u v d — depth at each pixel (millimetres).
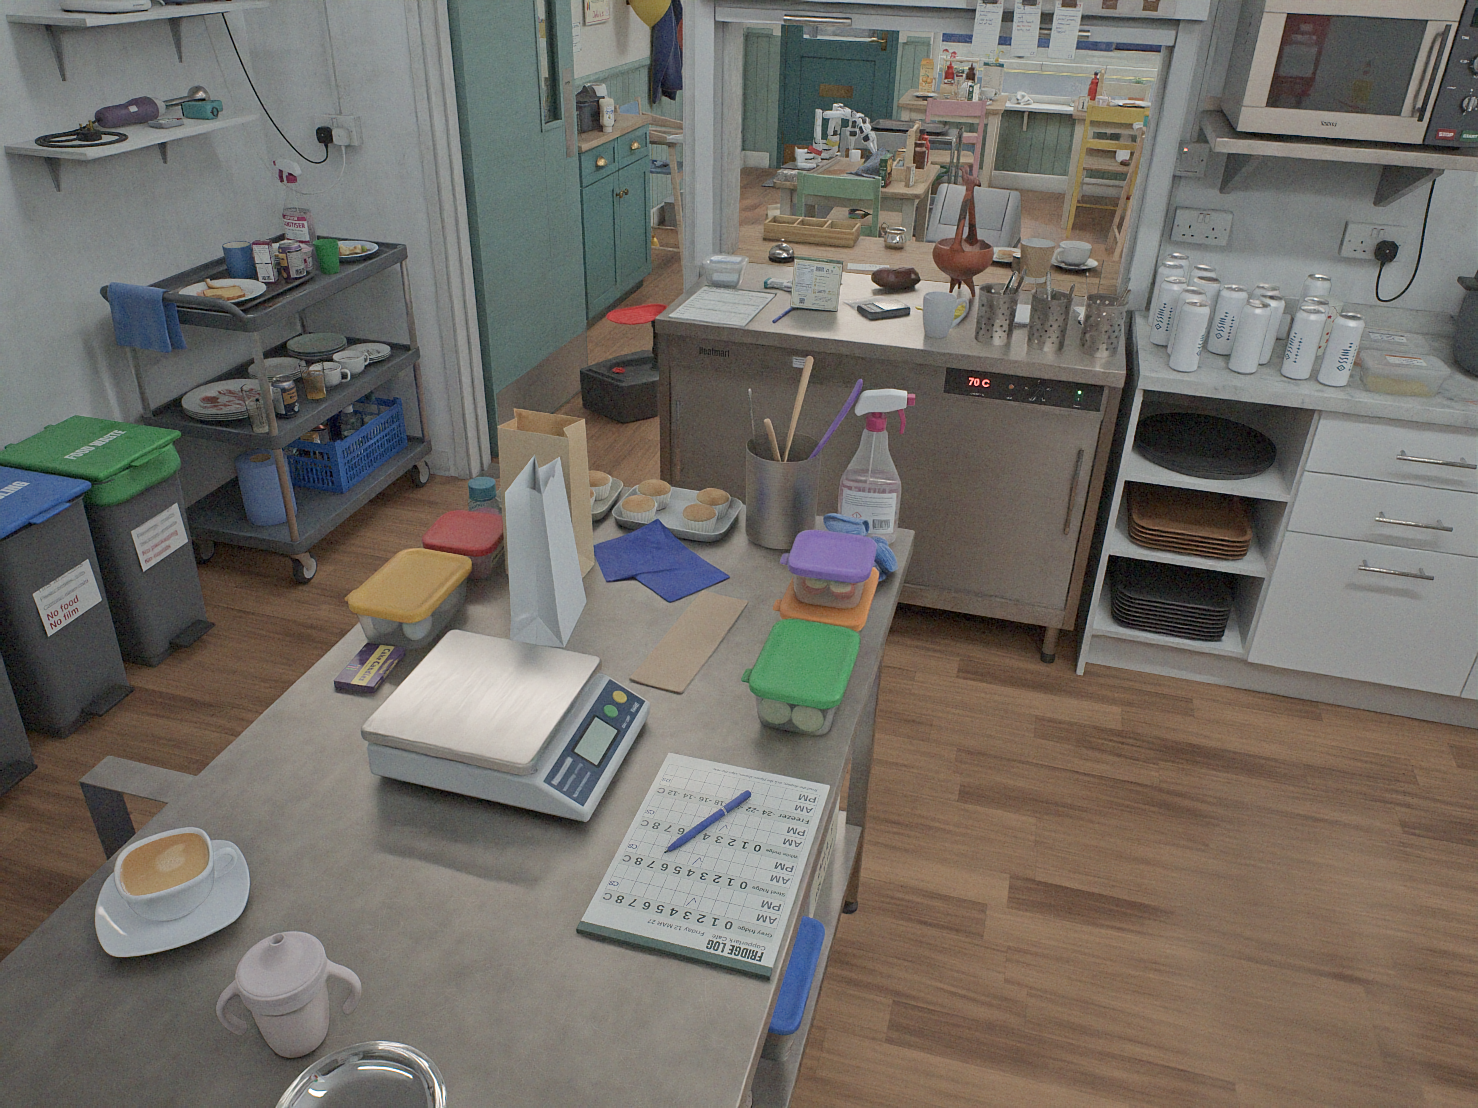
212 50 3380
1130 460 2902
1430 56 2342
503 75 3790
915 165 5138
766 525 1869
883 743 2849
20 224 2841
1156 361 2743
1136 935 2329
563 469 1669
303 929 1169
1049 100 8400
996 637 3280
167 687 2973
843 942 2295
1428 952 2307
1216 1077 2046
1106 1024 2139
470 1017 1082
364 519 3805
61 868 2412
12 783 2552
